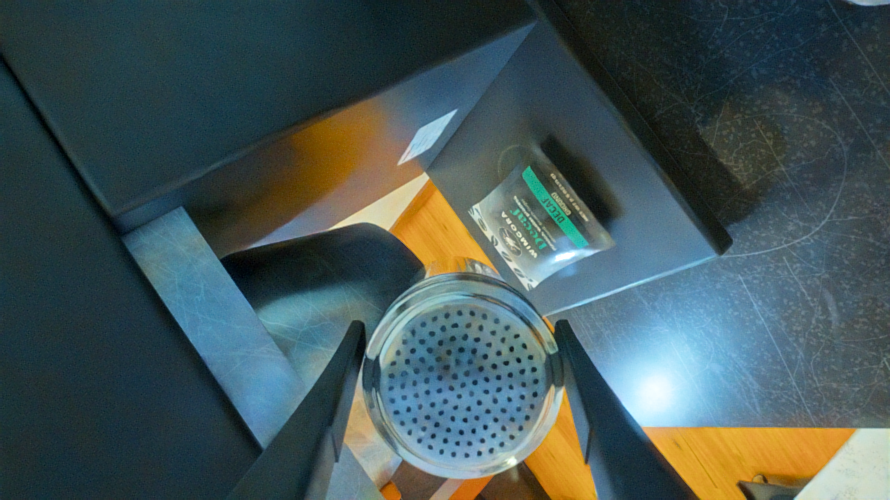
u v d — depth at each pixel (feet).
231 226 1.116
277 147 0.906
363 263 1.068
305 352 0.898
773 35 0.953
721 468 6.247
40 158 0.733
